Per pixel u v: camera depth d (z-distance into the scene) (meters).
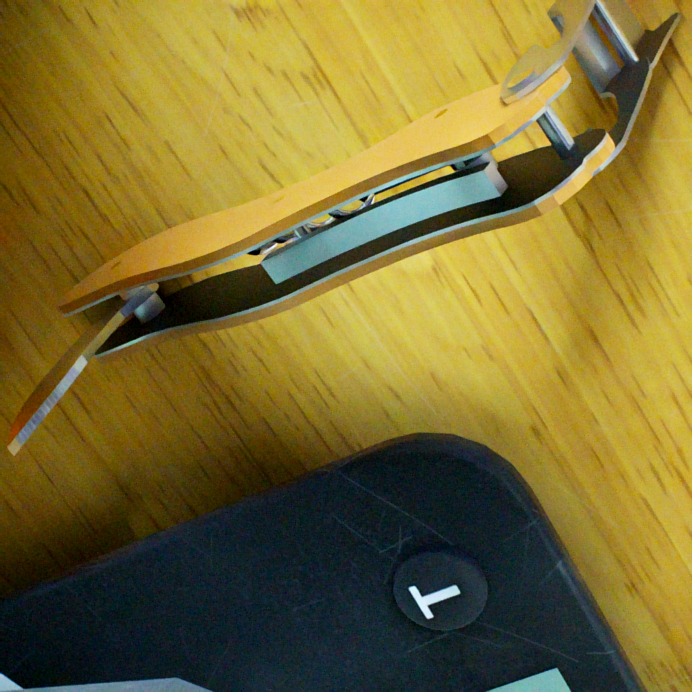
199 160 0.323
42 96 0.322
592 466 0.337
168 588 0.346
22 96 0.323
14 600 0.356
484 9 0.300
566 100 0.305
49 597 0.353
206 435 0.350
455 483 0.323
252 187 0.323
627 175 0.309
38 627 0.357
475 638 0.338
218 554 0.340
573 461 0.337
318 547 0.335
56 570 0.372
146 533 0.363
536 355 0.328
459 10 0.301
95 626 0.354
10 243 0.338
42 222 0.334
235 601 0.345
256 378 0.342
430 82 0.308
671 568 0.344
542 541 0.326
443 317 0.328
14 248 0.338
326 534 0.334
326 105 0.313
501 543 0.327
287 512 0.333
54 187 0.331
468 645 0.339
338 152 0.317
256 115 0.317
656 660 0.355
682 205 0.310
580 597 0.330
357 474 0.326
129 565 0.345
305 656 0.348
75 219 0.333
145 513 0.361
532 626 0.335
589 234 0.315
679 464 0.334
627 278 0.318
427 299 0.327
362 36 0.306
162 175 0.325
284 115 0.316
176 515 0.360
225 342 0.339
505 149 0.311
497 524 0.326
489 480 0.322
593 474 0.338
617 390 0.329
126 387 0.348
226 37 0.311
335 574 0.337
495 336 0.328
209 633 0.349
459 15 0.301
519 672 0.340
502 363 0.330
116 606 0.351
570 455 0.337
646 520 0.340
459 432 0.339
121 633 0.354
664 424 0.330
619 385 0.328
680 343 0.322
